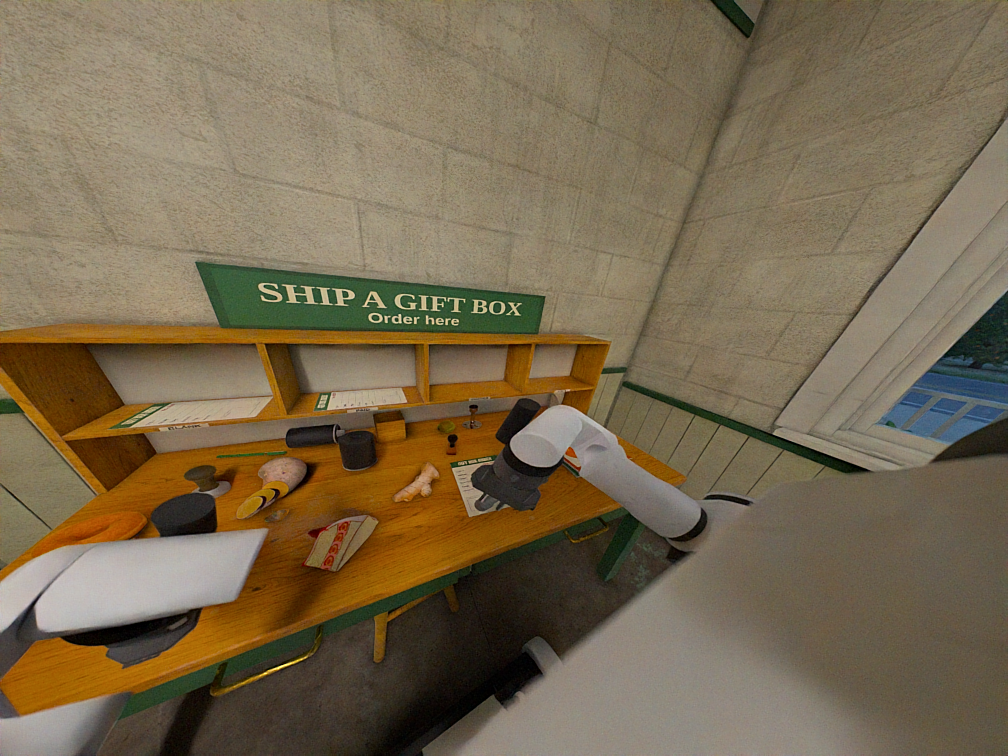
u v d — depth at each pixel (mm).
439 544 511
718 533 82
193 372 645
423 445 833
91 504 531
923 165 602
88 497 677
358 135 573
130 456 620
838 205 714
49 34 393
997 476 72
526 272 886
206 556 209
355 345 767
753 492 936
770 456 885
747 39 818
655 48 727
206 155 504
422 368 743
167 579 192
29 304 502
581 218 875
